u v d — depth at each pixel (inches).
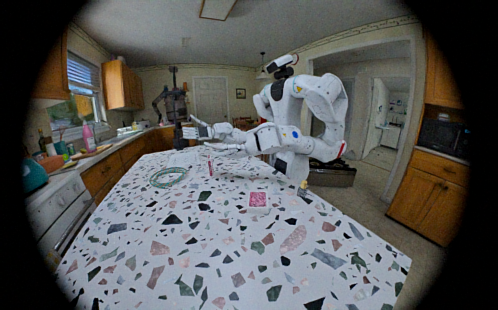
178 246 10.29
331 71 108.30
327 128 20.73
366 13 29.19
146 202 16.05
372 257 7.43
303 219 13.30
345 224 11.64
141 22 37.20
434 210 21.51
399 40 26.74
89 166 19.75
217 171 25.70
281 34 64.43
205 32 60.01
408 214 30.70
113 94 54.29
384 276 5.58
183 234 11.69
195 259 9.25
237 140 31.60
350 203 54.71
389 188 48.04
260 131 17.73
